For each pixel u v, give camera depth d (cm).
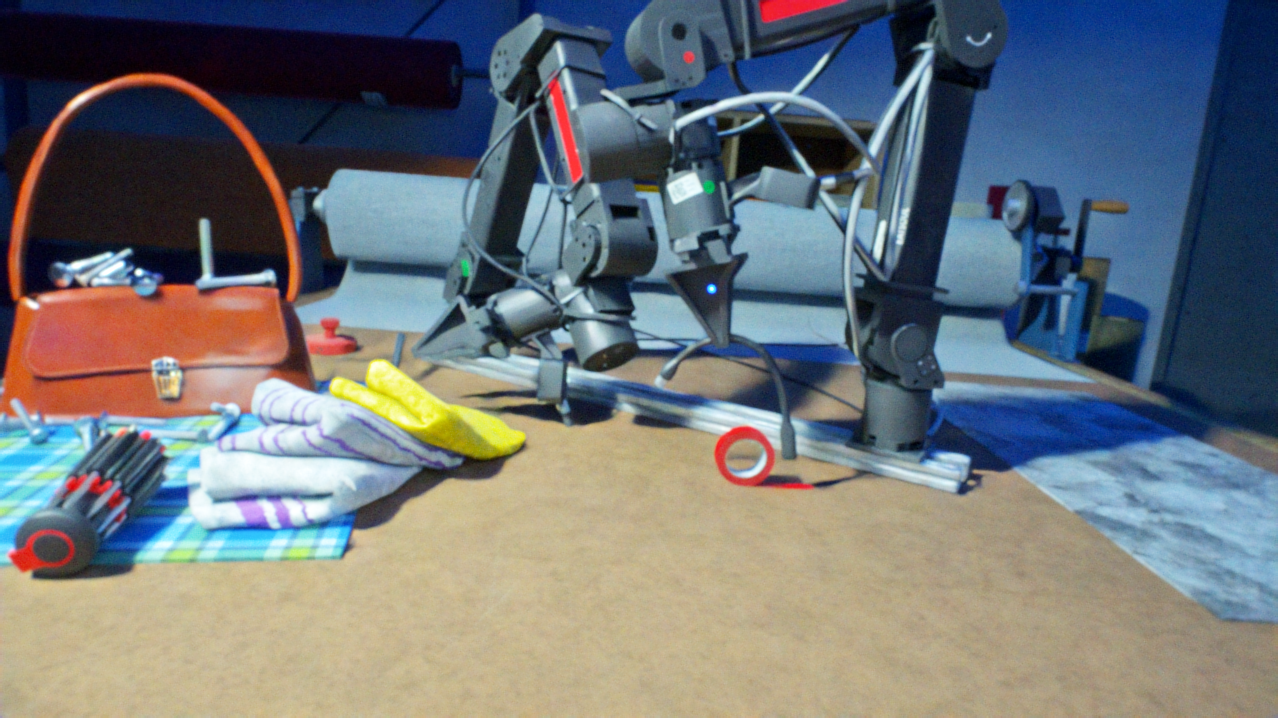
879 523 60.8
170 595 42.9
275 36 220.7
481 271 95.1
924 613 47.4
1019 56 261.1
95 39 219.1
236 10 259.8
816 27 61.9
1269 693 41.4
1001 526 62.1
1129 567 56.1
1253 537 62.9
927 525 61.2
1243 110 266.9
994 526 62.0
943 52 64.0
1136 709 39.2
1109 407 106.9
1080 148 267.0
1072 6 257.8
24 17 220.5
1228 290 279.5
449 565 48.9
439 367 101.4
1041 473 75.6
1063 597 50.7
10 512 50.5
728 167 234.5
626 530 56.1
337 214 147.0
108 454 49.3
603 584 48.0
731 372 112.0
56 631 38.7
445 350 76.7
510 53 81.6
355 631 40.9
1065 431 92.2
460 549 51.1
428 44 221.8
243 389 74.7
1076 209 271.2
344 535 51.1
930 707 38.2
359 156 227.3
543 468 67.3
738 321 155.8
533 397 90.2
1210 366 285.2
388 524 54.0
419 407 61.1
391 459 58.8
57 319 68.1
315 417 55.6
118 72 223.2
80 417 68.3
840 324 157.2
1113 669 42.7
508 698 36.5
